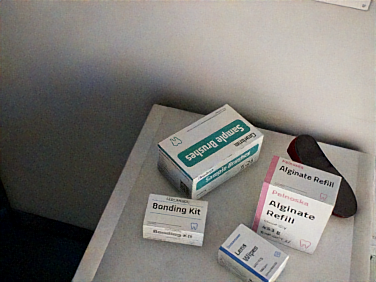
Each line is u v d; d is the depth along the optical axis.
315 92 1.188
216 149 1.107
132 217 1.087
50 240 2.007
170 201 1.057
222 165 1.101
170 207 1.047
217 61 1.203
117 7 1.172
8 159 1.743
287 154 1.220
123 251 1.033
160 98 1.340
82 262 1.013
